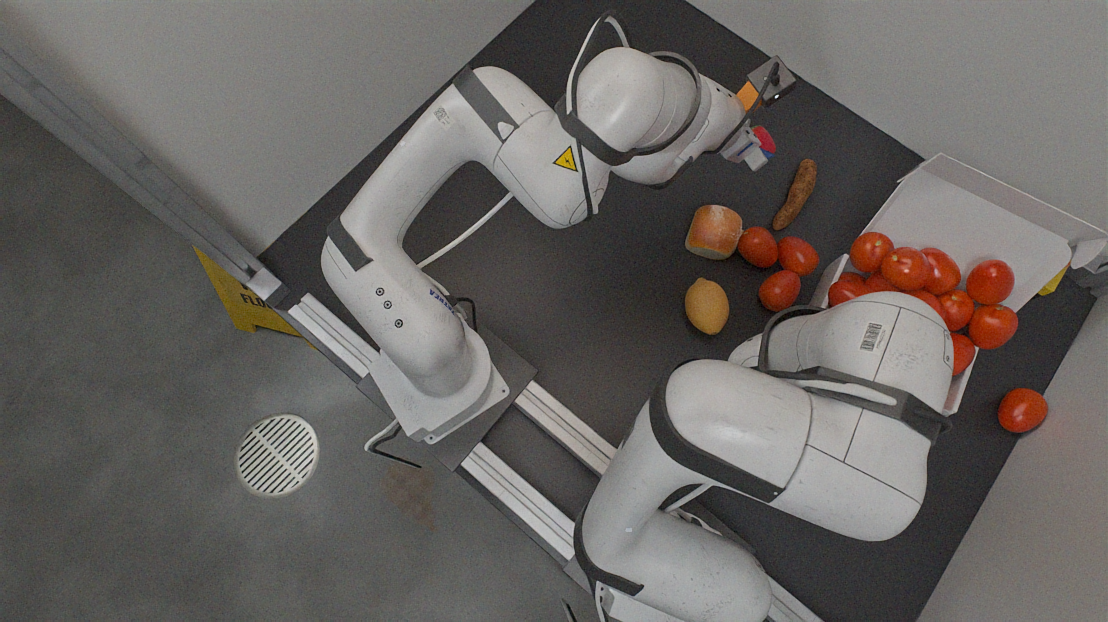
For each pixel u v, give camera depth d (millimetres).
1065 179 889
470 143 546
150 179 624
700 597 499
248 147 759
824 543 828
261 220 871
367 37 803
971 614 729
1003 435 883
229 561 1555
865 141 1026
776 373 408
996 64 832
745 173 998
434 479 1636
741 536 826
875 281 849
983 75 854
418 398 743
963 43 840
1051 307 948
